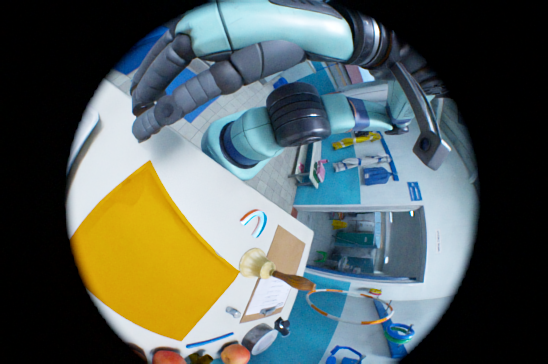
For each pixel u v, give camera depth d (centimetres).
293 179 209.8
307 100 15.6
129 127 7.4
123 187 8.1
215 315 16.5
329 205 163.8
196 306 13.5
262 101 153.1
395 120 14.6
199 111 84.0
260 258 24.1
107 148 5.1
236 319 20.1
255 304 25.1
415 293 38.3
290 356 17.6
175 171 14.9
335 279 110.8
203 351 10.0
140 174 10.1
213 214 20.1
